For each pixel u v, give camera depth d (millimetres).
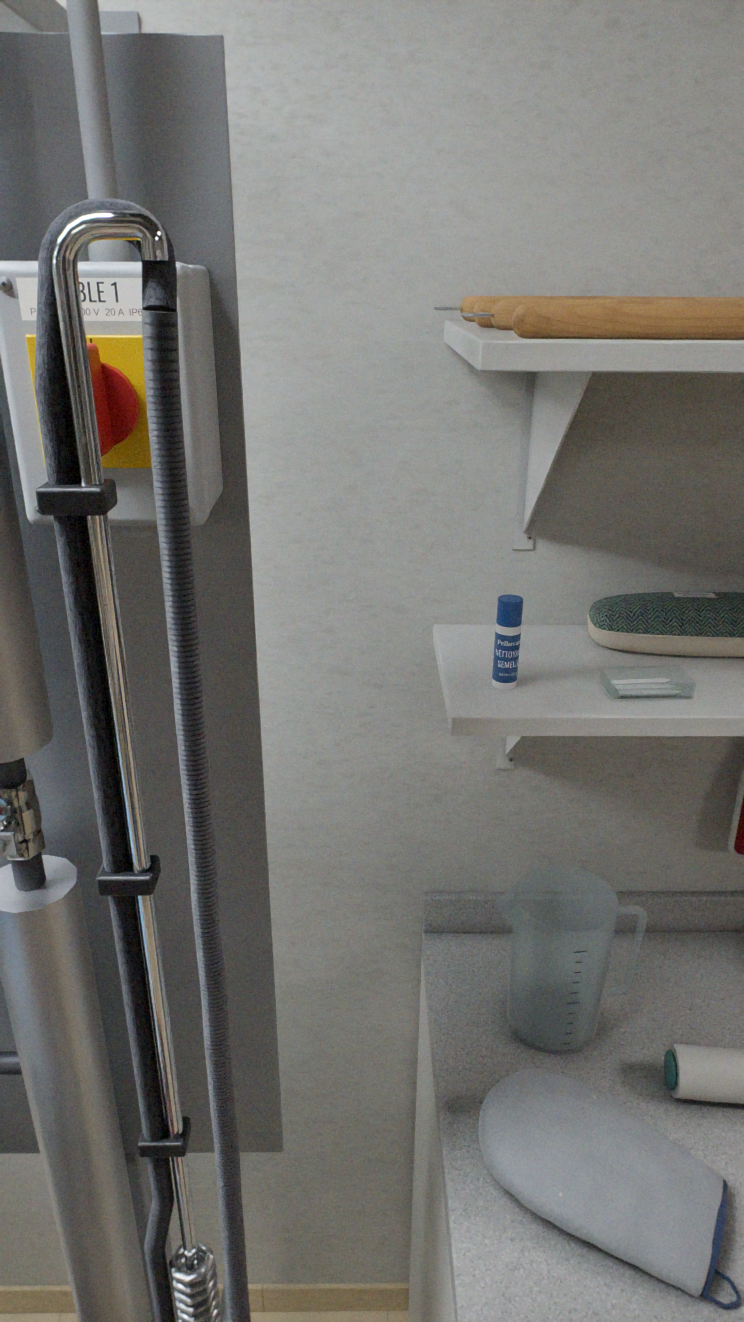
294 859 1181
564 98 820
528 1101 888
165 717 629
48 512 362
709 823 1162
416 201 854
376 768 1122
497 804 1147
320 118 825
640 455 959
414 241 869
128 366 450
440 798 1142
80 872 686
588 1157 843
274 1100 794
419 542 998
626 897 1193
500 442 952
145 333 338
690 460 962
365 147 835
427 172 844
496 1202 861
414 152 837
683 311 632
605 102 821
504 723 824
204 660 611
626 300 735
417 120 826
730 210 860
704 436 951
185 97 472
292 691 1075
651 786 1137
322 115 824
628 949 1185
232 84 813
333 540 996
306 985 1275
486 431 947
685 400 935
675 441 953
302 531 991
